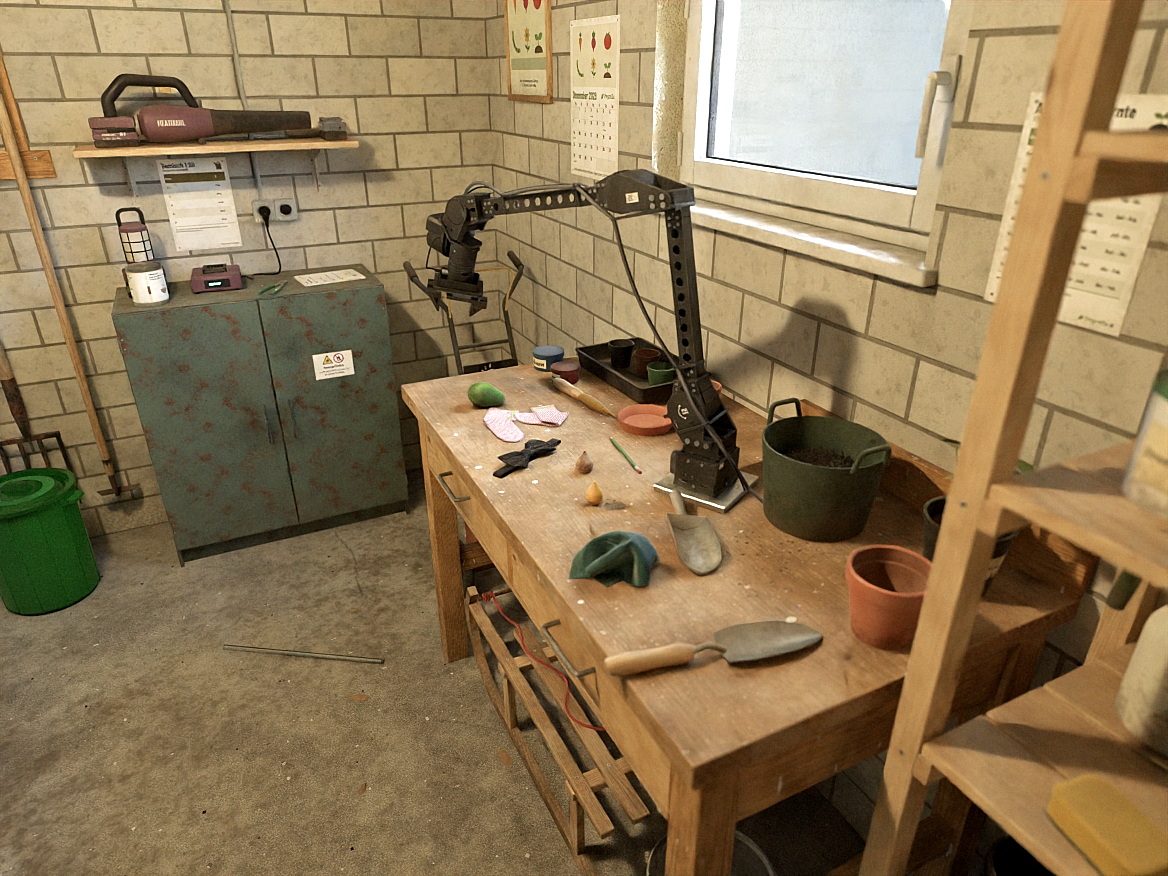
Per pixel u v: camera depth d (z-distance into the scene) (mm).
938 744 901
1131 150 583
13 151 2247
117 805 1824
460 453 1591
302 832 1758
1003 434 729
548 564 1231
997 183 1147
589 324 2498
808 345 1586
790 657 1035
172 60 2420
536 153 2610
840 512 1254
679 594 1160
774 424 1368
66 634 2380
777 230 1580
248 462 2648
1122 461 792
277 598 2543
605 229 2275
